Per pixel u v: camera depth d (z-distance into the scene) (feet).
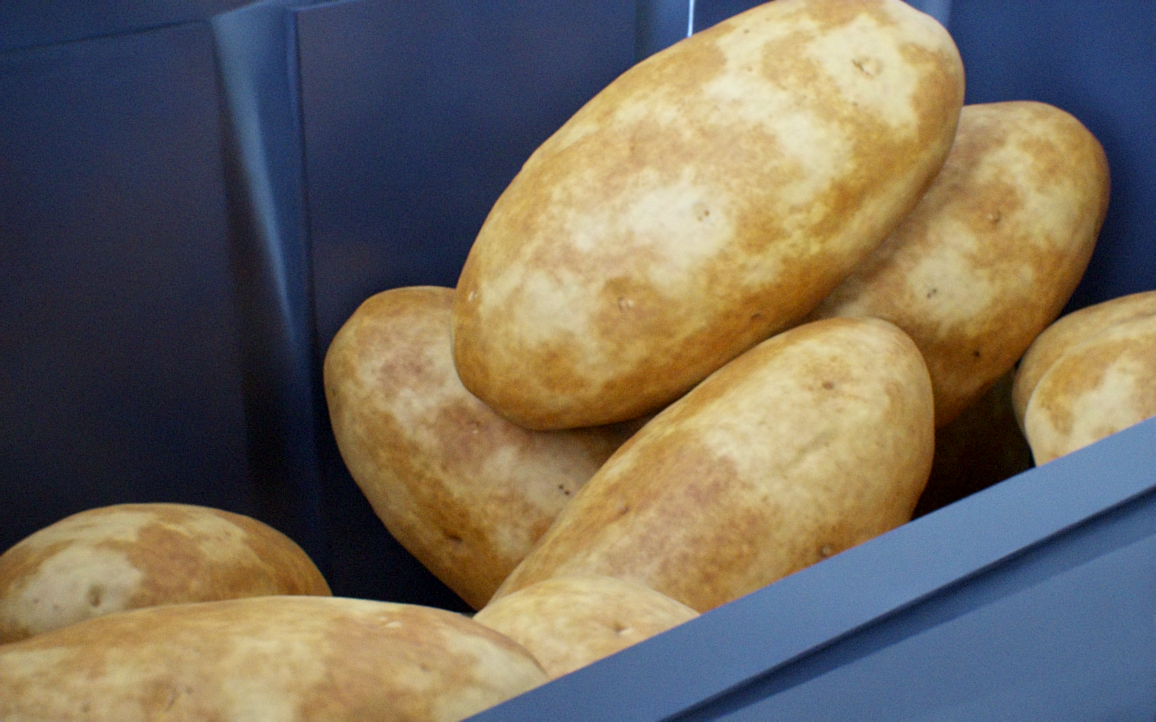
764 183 1.230
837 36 1.243
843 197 1.244
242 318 1.432
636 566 1.173
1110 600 0.468
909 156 1.253
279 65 1.374
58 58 1.243
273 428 1.488
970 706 0.426
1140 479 0.523
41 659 0.732
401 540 1.431
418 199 1.477
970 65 1.686
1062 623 0.458
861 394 1.210
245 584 1.125
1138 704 0.428
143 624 0.746
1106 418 1.184
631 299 1.252
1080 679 0.437
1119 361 1.189
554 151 1.287
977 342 1.411
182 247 1.355
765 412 1.204
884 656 0.443
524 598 0.898
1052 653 0.446
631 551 1.179
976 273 1.394
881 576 0.472
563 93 1.535
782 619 0.453
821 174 1.235
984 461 1.618
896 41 1.246
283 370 1.474
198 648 0.726
